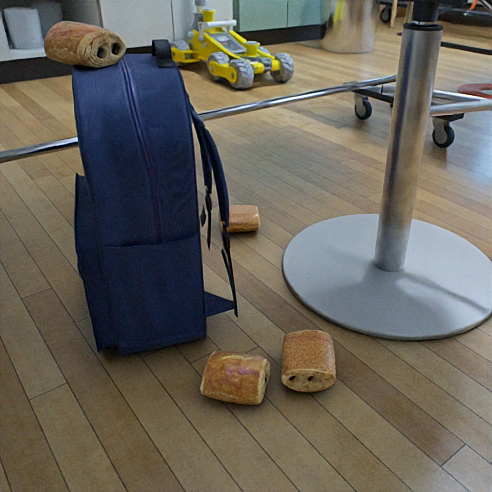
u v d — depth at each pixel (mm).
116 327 789
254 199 1357
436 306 952
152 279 765
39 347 856
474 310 944
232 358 770
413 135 905
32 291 989
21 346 857
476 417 747
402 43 854
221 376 747
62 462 670
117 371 812
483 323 932
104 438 704
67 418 731
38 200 1327
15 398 761
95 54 700
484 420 743
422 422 737
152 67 732
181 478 654
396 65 2860
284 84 2437
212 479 653
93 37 693
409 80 862
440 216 1293
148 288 769
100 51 711
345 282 1013
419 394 783
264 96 2245
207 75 2565
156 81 693
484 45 3477
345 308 941
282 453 688
